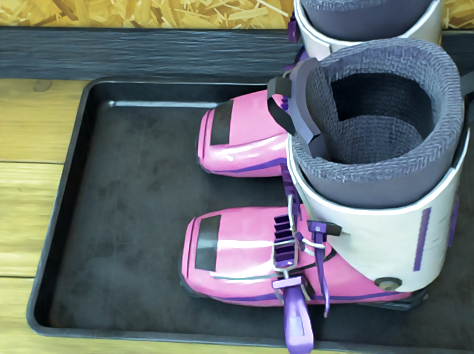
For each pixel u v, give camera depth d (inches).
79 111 28.62
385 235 17.07
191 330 24.21
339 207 16.24
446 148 14.58
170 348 24.05
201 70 30.08
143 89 29.64
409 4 18.05
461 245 25.31
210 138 26.25
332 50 19.66
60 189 26.48
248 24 27.78
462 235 25.53
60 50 29.70
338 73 17.18
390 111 18.22
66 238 26.46
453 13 26.47
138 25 28.35
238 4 26.86
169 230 26.54
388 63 16.85
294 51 28.54
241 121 25.93
